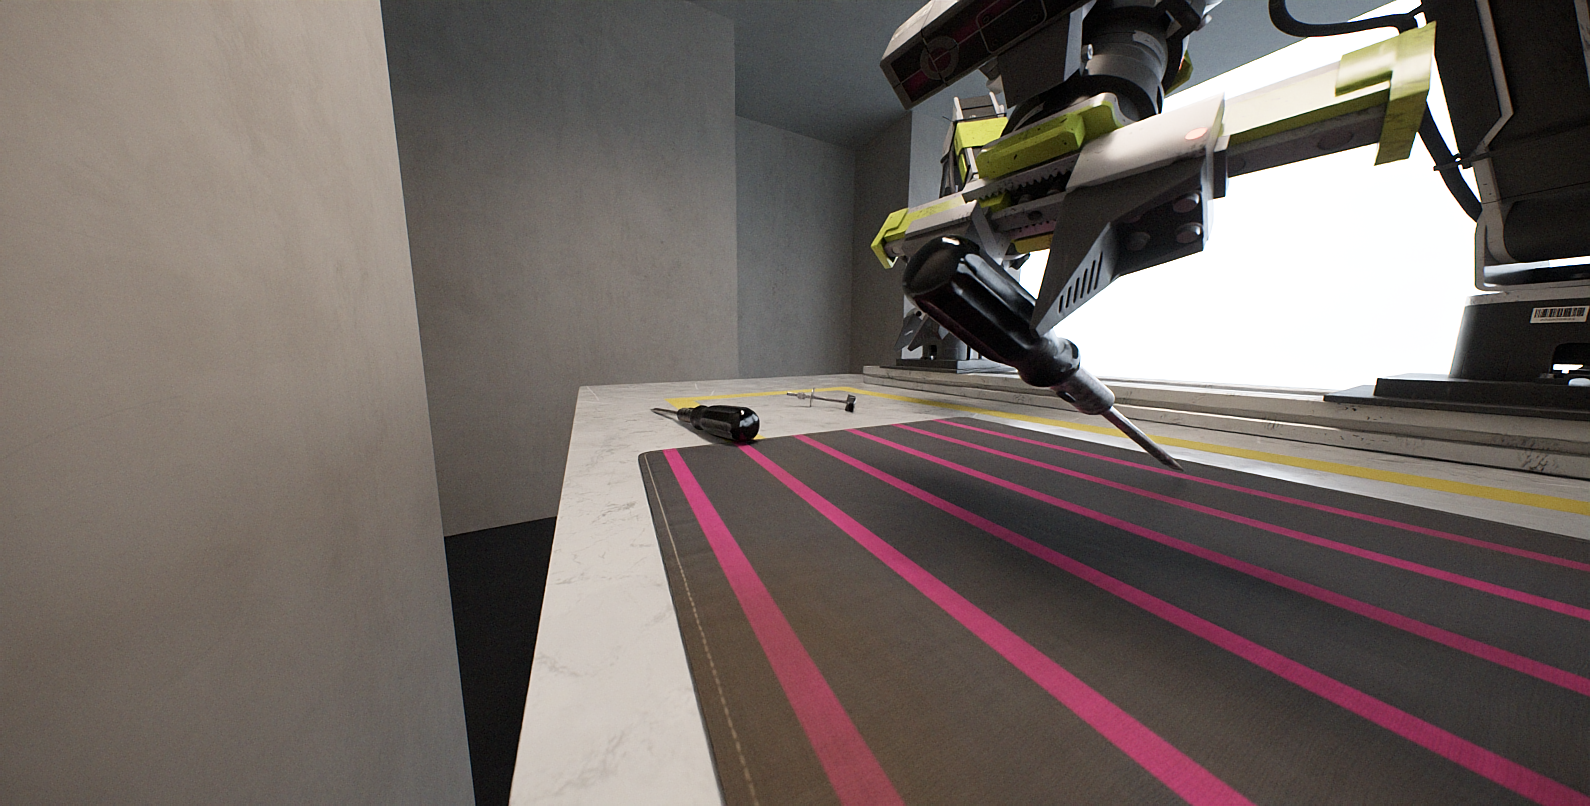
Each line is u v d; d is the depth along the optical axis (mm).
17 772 151
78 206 181
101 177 190
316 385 332
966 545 158
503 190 1543
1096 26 188
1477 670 97
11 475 154
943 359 712
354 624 362
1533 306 266
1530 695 90
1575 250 258
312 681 306
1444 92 266
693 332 1971
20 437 158
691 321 1959
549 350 1681
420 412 532
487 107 1491
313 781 300
